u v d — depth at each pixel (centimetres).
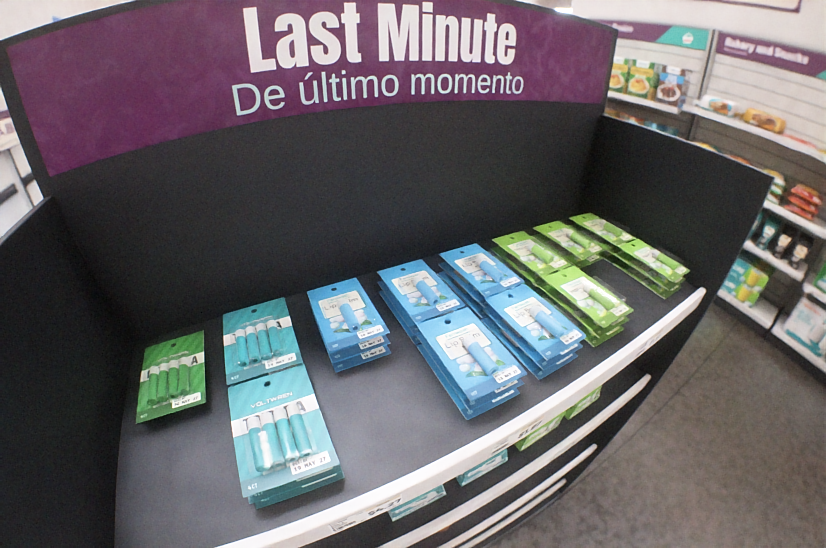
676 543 87.0
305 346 40.5
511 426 30.8
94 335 29.6
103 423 26.1
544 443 53.1
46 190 25.3
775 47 126.3
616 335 41.3
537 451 52.0
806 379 134.8
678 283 47.5
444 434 31.2
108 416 27.4
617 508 102.5
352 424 32.0
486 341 36.3
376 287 50.1
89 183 27.7
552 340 36.2
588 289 41.9
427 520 43.5
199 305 42.0
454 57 39.7
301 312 45.6
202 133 31.6
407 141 43.8
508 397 34.3
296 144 37.4
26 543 11.3
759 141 159.3
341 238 47.4
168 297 39.2
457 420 32.4
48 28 18.1
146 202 32.1
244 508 24.4
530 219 64.3
